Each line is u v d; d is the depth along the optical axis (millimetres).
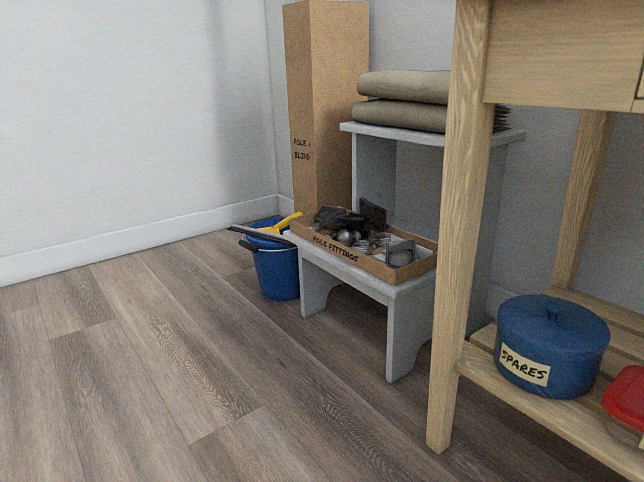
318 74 1146
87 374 991
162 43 1478
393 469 740
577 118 866
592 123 767
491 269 1126
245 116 1740
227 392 924
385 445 786
